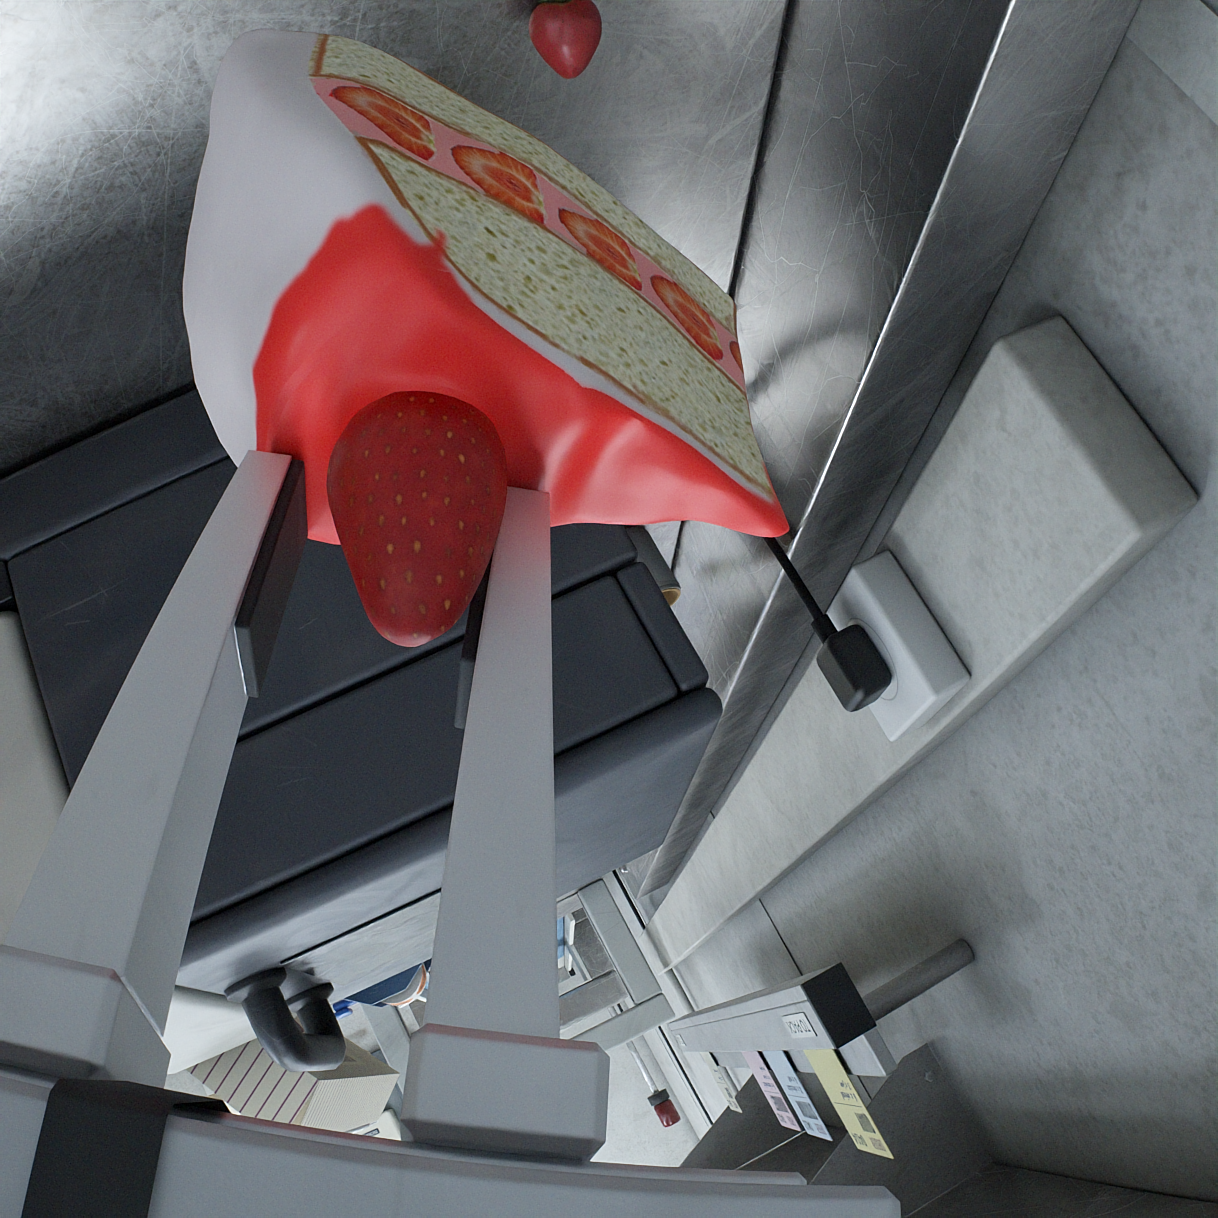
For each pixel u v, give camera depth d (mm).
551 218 168
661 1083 4151
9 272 316
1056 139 362
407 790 346
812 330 493
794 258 477
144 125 297
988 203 382
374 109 150
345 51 159
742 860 1193
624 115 398
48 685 353
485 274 145
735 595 753
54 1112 75
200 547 142
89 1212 70
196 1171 75
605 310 163
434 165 153
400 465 136
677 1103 4121
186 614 135
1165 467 396
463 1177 79
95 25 258
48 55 258
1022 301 447
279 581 153
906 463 595
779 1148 1591
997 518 470
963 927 796
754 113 431
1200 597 418
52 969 98
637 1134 4065
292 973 411
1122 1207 650
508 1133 98
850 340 465
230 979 368
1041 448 419
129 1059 103
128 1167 73
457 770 350
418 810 344
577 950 3135
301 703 357
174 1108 96
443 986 109
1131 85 332
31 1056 93
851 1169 930
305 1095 533
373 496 136
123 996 100
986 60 306
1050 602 458
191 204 335
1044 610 465
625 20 354
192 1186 74
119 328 366
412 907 394
